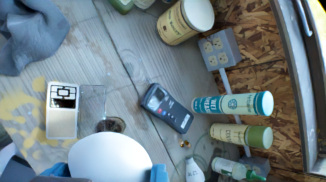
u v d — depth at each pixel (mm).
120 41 437
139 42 465
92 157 127
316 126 490
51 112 347
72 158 134
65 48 372
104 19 414
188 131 564
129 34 449
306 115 426
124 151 135
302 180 530
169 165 528
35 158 347
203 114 597
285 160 554
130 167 131
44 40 318
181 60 541
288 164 551
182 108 506
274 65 437
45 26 326
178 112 499
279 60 420
